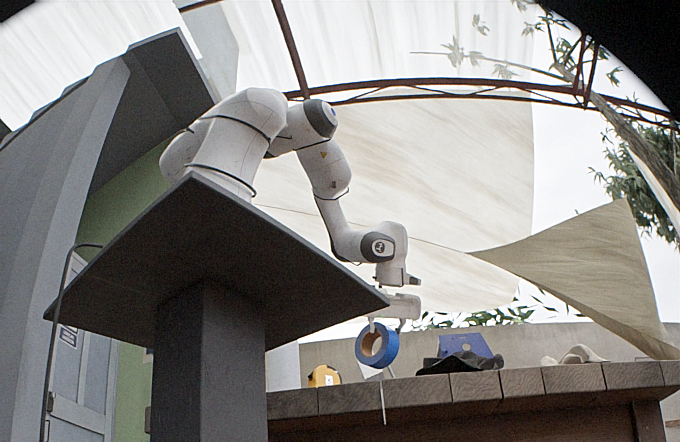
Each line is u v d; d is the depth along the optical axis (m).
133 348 3.286
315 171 0.963
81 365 2.818
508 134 3.560
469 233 4.744
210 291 0.505
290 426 0.931
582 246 3.101
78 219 2.364
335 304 0.584
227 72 3.769
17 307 2.018
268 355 1.764
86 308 0.542
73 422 2.704
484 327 6.154
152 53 2.720
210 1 2.317
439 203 4.442
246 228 0.418
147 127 3.529
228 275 0.503
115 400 3.217
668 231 4.631
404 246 1.141
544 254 3.131
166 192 0.361
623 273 3.073
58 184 2.189
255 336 0.552
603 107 2.645
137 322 0.599
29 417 1.987
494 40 2.561
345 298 0.568
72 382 2.730
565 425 0.846
